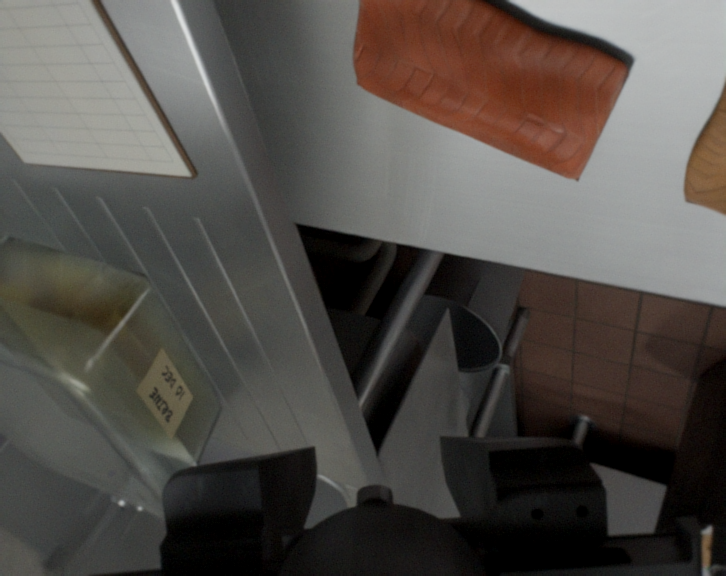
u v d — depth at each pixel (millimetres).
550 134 393
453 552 172
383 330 1079
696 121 375
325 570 161
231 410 993
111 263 805
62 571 1377
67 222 776
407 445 1115
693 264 446
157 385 817
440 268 1657
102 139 617
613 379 2065
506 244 504
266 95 497
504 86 389
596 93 373
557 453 206
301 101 486
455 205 497
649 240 447
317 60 454
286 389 859
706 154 377
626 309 1826
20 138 675
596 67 366
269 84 488
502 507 194
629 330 1880
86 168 668
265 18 447
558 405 2290
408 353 1195
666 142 391
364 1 396
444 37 386
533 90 384
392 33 396
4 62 595
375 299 2290
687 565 189
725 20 333
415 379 1085
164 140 579
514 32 370
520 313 1981
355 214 552
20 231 844
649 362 1942
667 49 354
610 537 205
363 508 183
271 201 618
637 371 1992
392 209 528
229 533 207
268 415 947
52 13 524
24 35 557
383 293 2245
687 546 192
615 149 408
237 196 602
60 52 553
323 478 1039
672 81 365
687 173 393
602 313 1876
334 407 837
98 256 803
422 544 168
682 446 1746
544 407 2334
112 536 1474
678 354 1869
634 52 362
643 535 204
